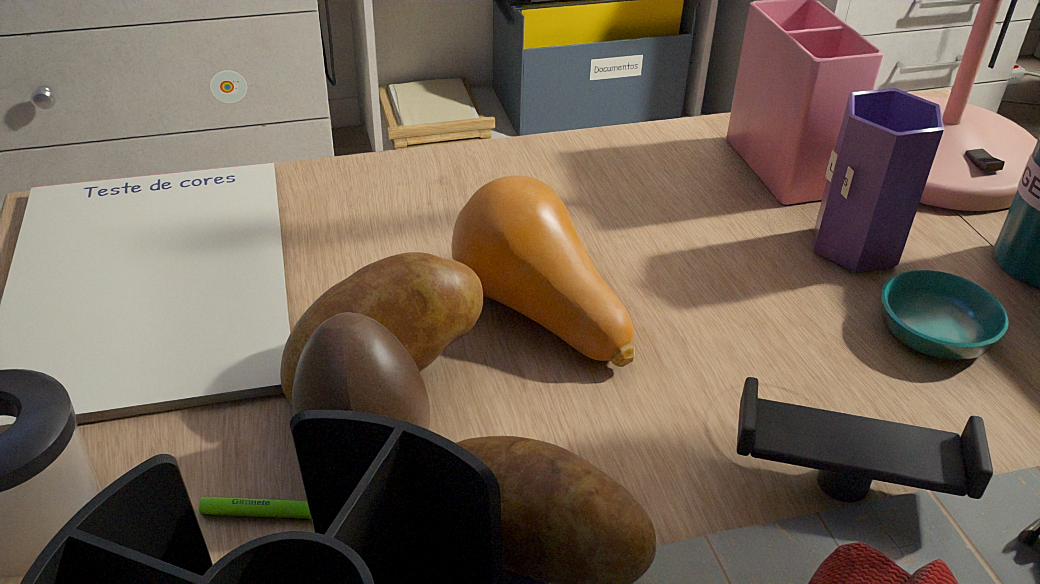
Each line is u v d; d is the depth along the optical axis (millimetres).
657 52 1973
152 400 464
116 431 457
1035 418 477
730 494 435
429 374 492
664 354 507
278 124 1672
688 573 398
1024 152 641
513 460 369
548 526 352
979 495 405
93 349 490
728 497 434
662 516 425
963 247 588
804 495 436
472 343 511
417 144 1967
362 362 398
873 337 521
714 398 483
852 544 361
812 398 484
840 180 543
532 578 377
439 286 458
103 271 540
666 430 465
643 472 444
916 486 410
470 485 309
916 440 425
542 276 491
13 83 1515
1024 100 2368
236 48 1571
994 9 595
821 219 567
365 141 2147
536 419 469
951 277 535
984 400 486
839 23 602
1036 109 2333
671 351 509
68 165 1621
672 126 697
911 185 532
